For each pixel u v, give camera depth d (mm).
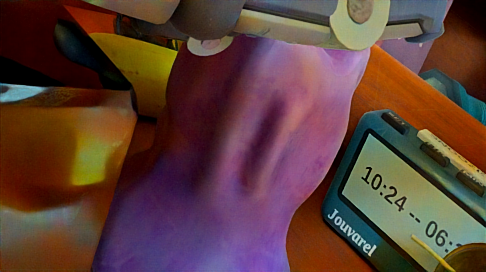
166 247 189
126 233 189
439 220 291
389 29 102
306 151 184
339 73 176
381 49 412
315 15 93
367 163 313
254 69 164
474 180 291
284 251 209
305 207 343
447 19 627
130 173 217
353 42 97
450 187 288
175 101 182
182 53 185
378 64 408
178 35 121
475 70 606
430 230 294
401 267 305
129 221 189
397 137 305
